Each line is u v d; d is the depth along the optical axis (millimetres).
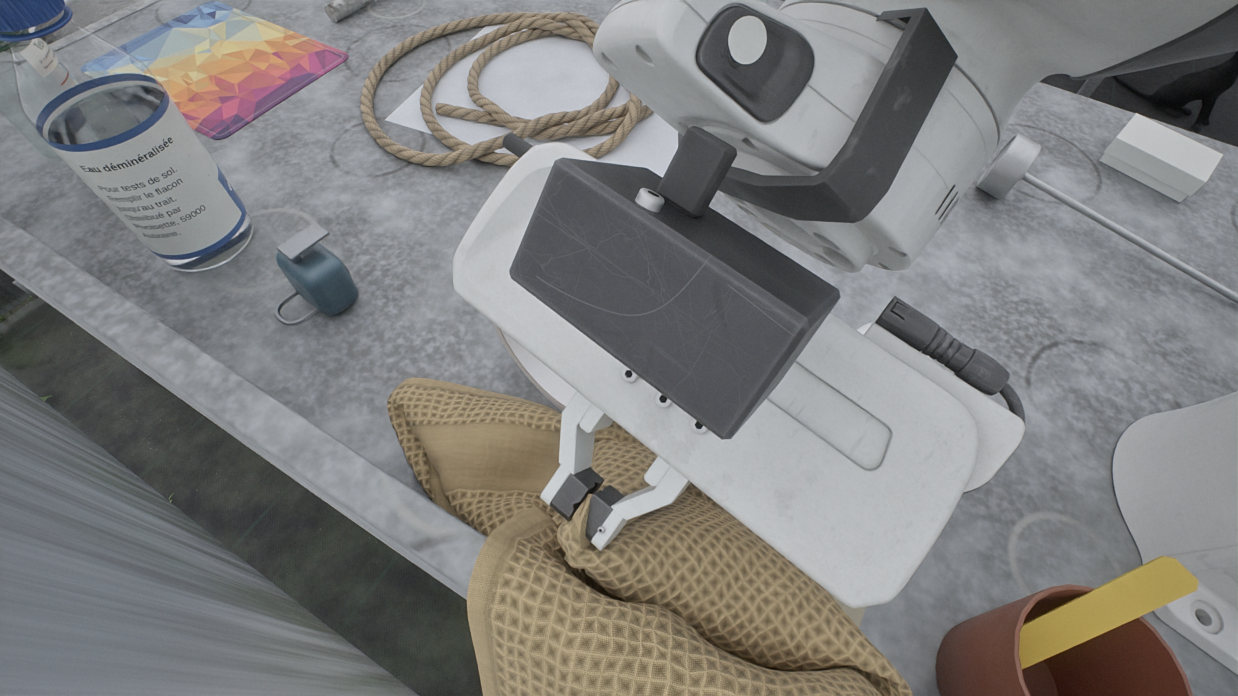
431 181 473
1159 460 322
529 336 216
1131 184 500
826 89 151
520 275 136
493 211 218
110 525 691
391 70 560
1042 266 441
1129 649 242
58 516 585
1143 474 328
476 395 352
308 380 368
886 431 178
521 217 217
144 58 563
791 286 123
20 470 646
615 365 205
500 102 534
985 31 149
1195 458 303
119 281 408
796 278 132
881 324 190
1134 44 121
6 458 652
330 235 437
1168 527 307
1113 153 503
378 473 233
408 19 614
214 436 1274
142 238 381
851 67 150
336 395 363
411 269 421
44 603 387
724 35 140
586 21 581
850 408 181
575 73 563
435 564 214
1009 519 330
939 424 170
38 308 1451
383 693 830
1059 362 392
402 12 622
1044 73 158
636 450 297
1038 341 402
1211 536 284
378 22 609
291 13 616
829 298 131
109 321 270
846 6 161
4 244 295
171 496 1196
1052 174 503
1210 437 299
